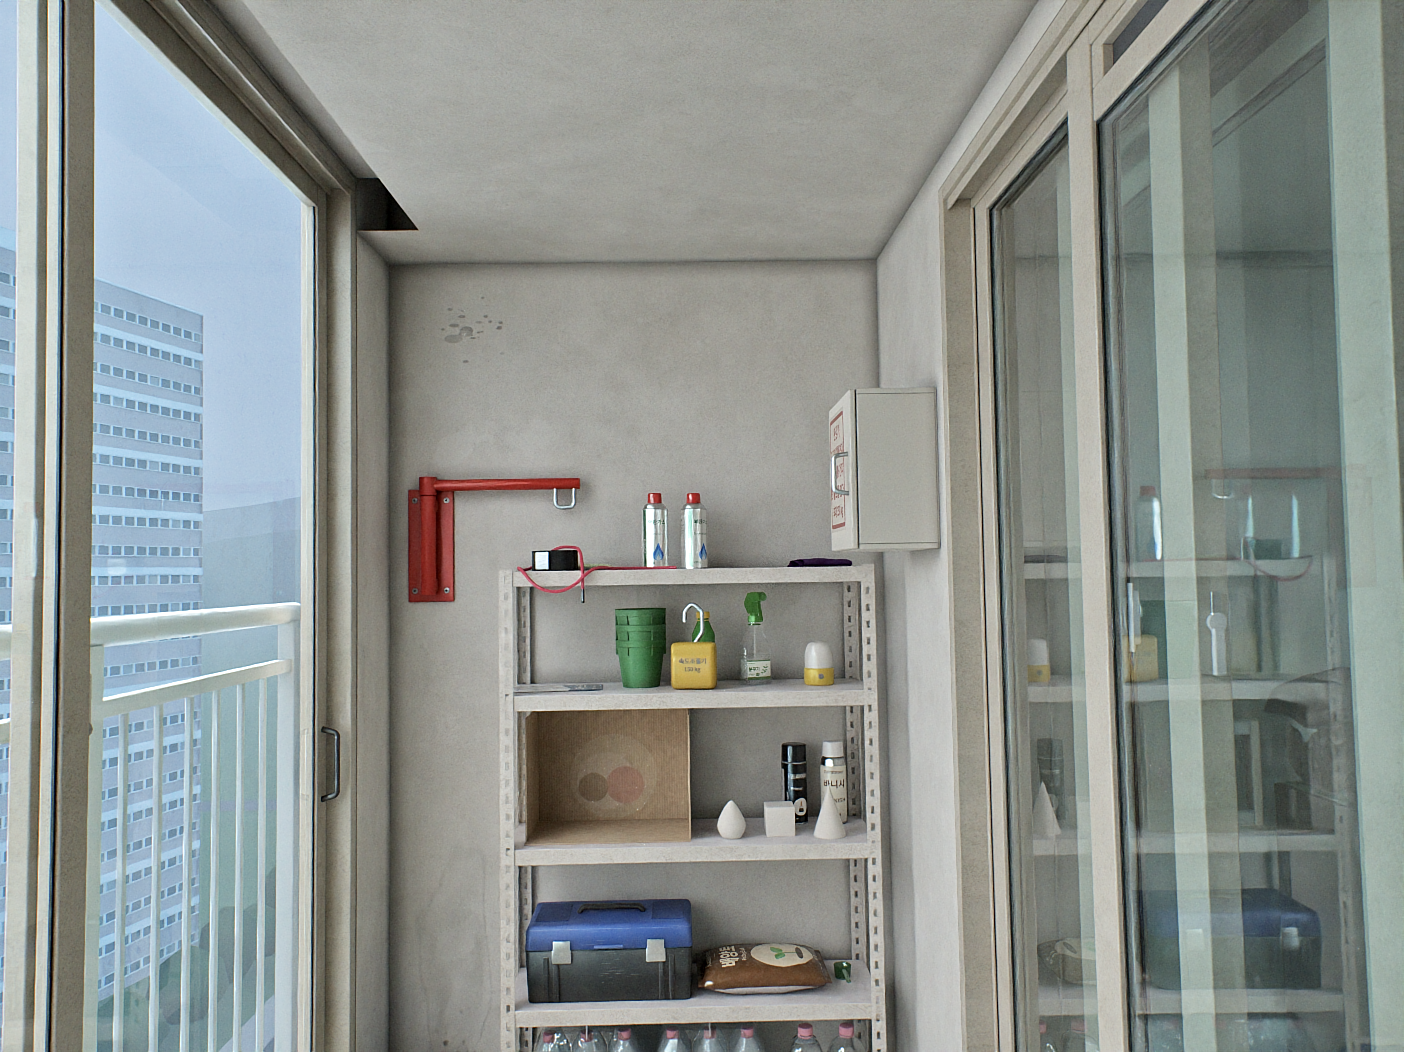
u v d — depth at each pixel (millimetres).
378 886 2662
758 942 2775
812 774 2798
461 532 2811
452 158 2127
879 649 2817
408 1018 2749
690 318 2850
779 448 2838
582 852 2485
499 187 2288
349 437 2498
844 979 2624
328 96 1848
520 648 2778
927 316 2289
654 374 2841
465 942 2761
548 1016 2466
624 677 2644
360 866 2517
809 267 2863
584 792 2757
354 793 2484
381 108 1897
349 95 1845
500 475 2820
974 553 2114
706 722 2799
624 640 2635
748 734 2800
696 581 2520
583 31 1639
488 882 2769
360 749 2527
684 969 2512
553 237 2631
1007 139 1855
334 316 2510
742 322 2852
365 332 2617
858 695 2515
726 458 2834
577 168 2187
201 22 1759
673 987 2506
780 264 2862
